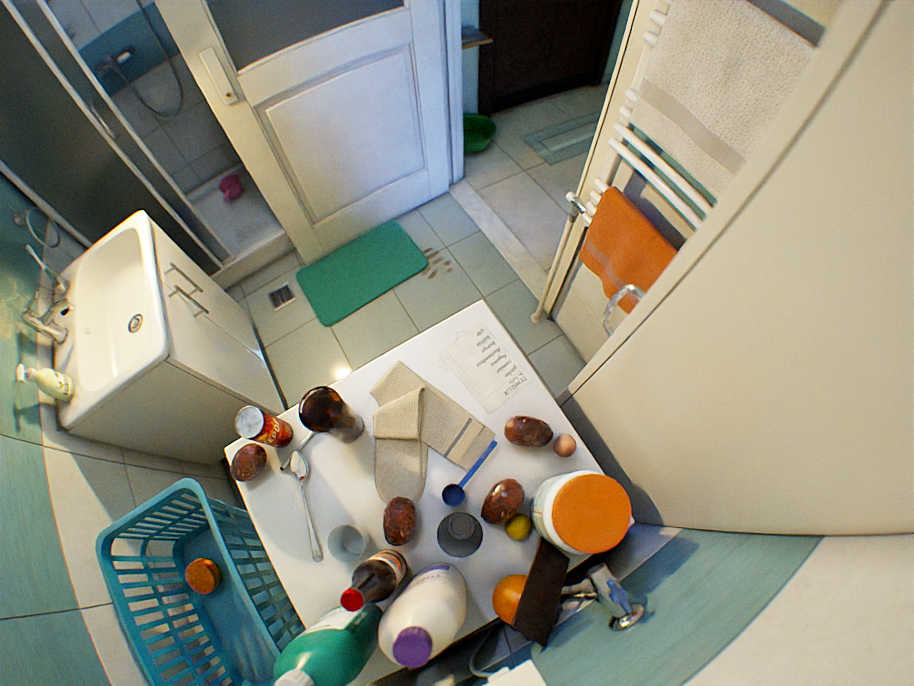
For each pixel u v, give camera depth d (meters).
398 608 0.398
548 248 1.795
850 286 0.169
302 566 0.594
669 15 0.411
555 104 2.215
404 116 1.387
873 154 0.117
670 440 0.469
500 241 1.811
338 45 0.986
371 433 0.674
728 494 0.392
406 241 1.827
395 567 0.508
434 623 0.366
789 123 0.157
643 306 0.397
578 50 1.965
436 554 0.599
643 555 0.550
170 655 0.646
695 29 0.393
